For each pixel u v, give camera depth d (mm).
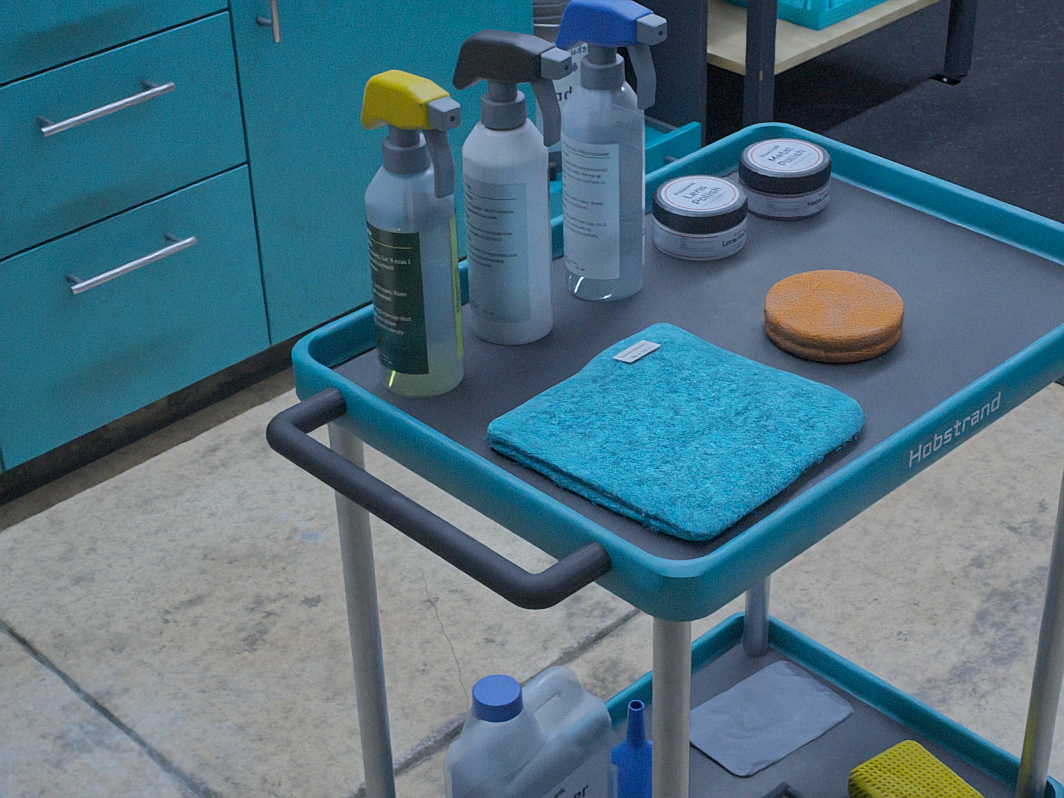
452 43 2910
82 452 2809
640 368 1351
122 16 2479
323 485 2763
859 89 3875
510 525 1246
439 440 1274
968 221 1560
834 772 1811
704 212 1507
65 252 2557
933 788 1741
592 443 1277
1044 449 2783
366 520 1453
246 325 2834
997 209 1535
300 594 2551
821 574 2553
